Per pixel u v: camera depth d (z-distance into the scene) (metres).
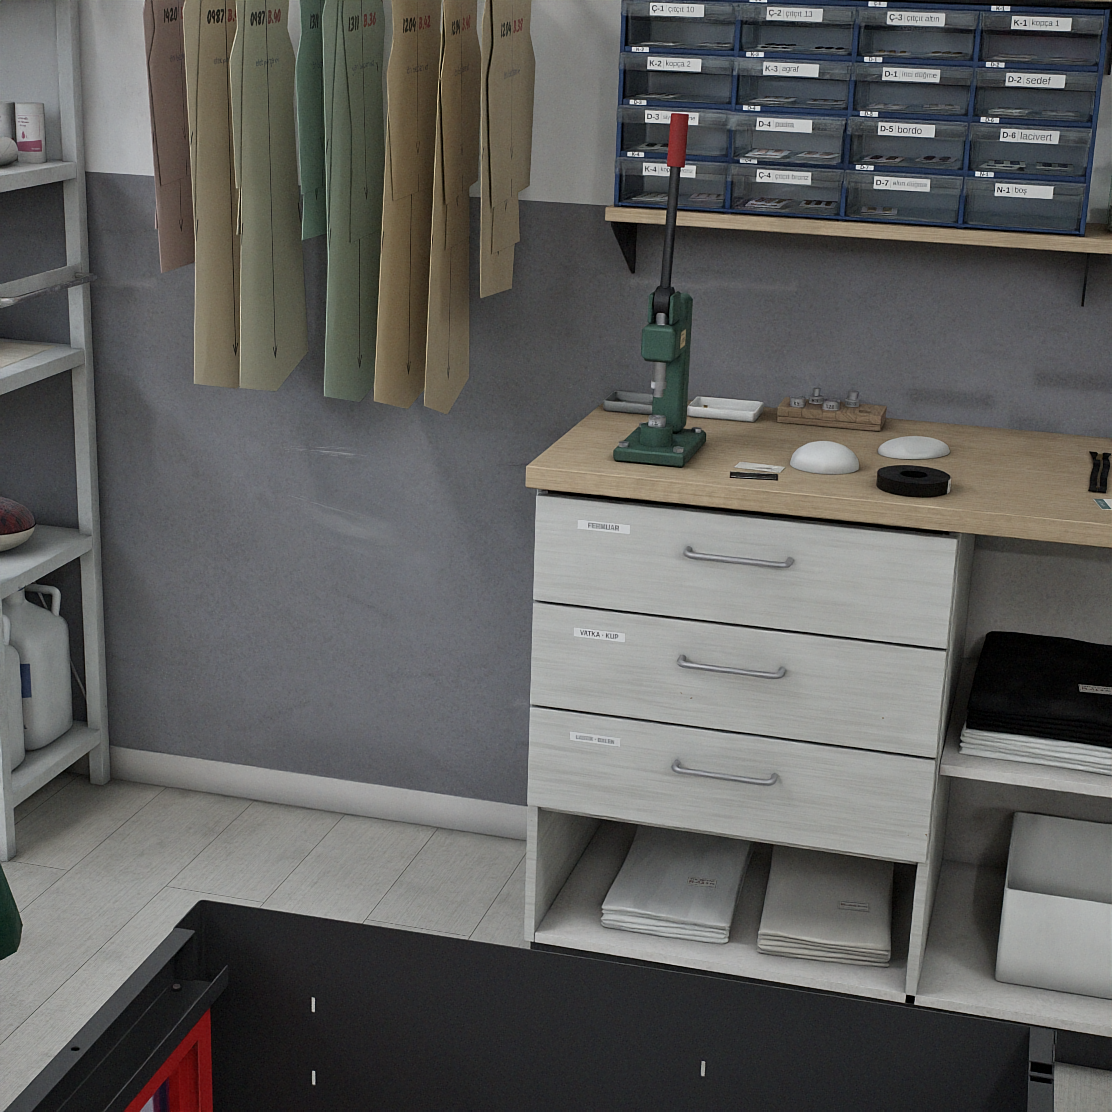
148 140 3.456
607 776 2.966
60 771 3.652
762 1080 1.548
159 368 3.579
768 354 3.261
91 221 3.532
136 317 3.562
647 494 2.807
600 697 2.932
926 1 3.003
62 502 3.716
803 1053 1.532
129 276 3.542
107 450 3.657
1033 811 3.334
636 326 3.309
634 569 2.858
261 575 3.643
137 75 3.427
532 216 3.304
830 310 3.211
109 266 3.547
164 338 3.558
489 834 3.661
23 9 3.450
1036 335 3.132
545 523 2.876
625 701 2.923
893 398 3.224
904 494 2.743
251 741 3.753
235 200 3.266
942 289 3.152
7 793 3.467
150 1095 1.488
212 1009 1.662
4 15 3.463
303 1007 1.638
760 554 2.799
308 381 3.504
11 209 3.569
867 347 3.212
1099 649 3.101
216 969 1.649
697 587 2.839
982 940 3.122
